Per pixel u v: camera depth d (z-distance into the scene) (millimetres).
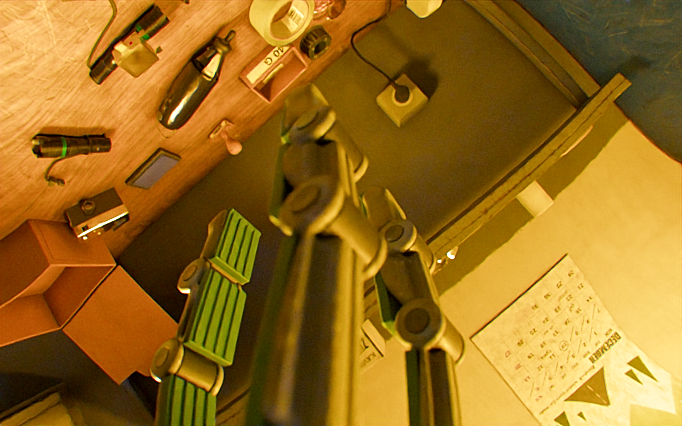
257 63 703
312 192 70
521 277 808
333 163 87
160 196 874
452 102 877
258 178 935
